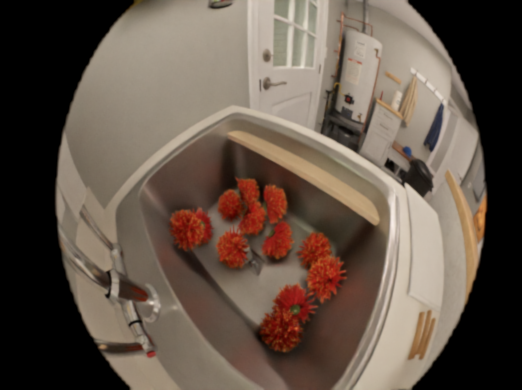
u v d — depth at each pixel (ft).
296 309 0.886
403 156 4.386
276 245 1.215
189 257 1.223
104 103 0.301
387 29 1.742
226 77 1.364
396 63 2.738
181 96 1.041
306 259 1.282
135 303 0.231
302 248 1.443
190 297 0.547
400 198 0.755
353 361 0.255
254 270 1.382
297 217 1.606
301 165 1.101
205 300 0.700
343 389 0.172
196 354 0.281
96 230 0.192
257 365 0.393
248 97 1.840
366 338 0.305
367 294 0.503
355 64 3.442
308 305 0.935
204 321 0.459
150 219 0.760
